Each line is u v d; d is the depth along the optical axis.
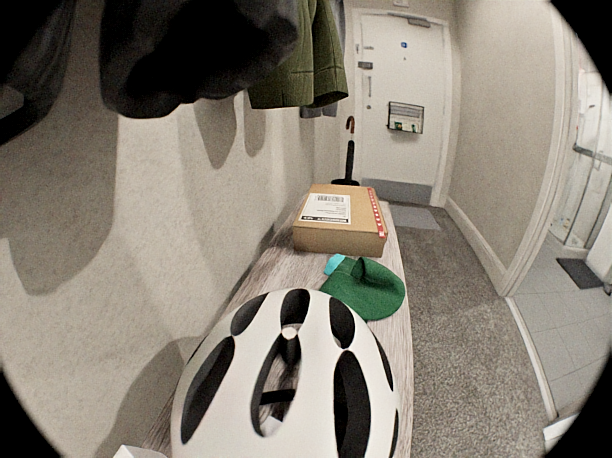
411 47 1.296
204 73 0.107
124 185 0.138
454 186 1.739
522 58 0.431
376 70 1.534
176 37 0.092
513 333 0.604
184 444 0.053
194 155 0.226
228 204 0.318
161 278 0.193
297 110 0.585
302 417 0.070
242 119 0.314
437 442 0.328
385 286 0.313
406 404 0.151
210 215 0.277
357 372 0.107
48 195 0.066
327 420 0.070
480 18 0.609
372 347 0.125
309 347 0.118
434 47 1.210
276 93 0.219
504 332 0.633
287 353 0.127
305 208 0.452
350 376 0.111
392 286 0.306
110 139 0.112
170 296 0.206
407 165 1.915
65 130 0.068
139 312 0.158
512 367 0.455
